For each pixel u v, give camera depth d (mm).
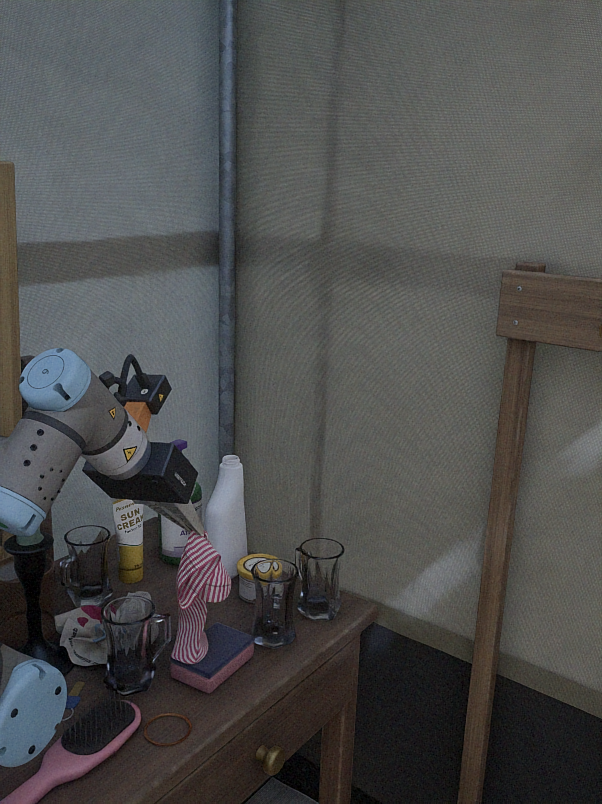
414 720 1531
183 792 884
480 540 1359
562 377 1216
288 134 1427
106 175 1301
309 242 1448
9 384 1088
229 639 1038
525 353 1179
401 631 1504
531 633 1342
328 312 1452
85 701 958
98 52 1245
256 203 1497
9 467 677
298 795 1805
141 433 801
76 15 1199
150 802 834
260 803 1779
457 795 1516
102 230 1315
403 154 1296
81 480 1381
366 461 1475
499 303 1166
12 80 1131
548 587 1304
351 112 1343
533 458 1272
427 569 1441
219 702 964
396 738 1572
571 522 1254
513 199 1196
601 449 1202
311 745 1736
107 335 1365
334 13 1323
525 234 1199
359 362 1436
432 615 1458
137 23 1296
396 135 1297
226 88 1423
